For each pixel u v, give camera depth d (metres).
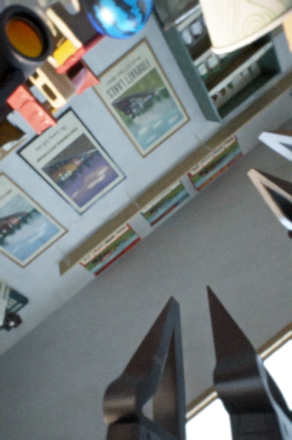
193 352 1.701
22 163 2.153
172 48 2.090
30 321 2.804
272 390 0.130
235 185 2.564
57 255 2.591
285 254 1.798
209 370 1.575
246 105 2.580
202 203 2.663
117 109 2.212
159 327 0.163
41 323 2.827
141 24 0.224
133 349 1.969
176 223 2.682
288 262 1.748
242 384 0.103
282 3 0.193
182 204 2.813
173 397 0.152
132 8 0.208
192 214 2.636
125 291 2.435
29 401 2.195
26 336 2.822
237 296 1.790
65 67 0.291
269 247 1.903
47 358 2.417
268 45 2.140
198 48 2.202
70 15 0.248
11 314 2.284
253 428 0.098
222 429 1.350
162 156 2.519
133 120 2.291
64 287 2.766
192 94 2.367
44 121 0.407
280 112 2.736
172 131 2.443
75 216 2.486
